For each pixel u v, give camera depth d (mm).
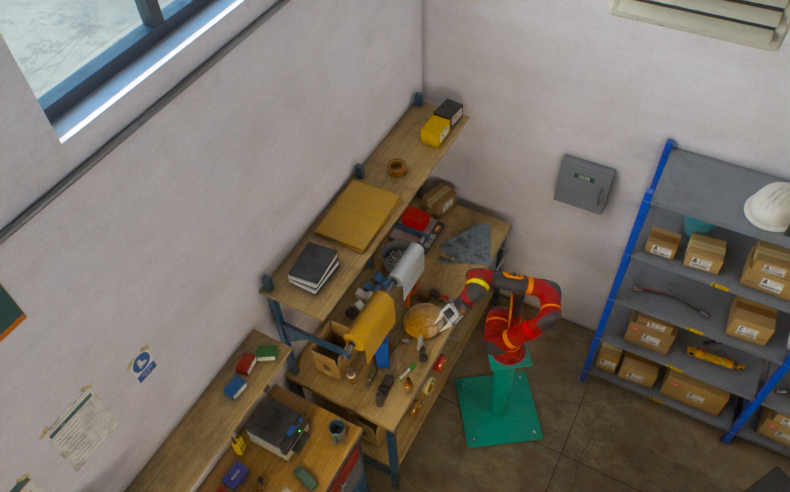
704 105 3164
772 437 4008
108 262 2132
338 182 3402
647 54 3128
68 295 2029
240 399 2897
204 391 2930
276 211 2954
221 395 2913
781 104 2979
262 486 3176
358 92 3256
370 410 3472
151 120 2084
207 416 2851
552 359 4630
